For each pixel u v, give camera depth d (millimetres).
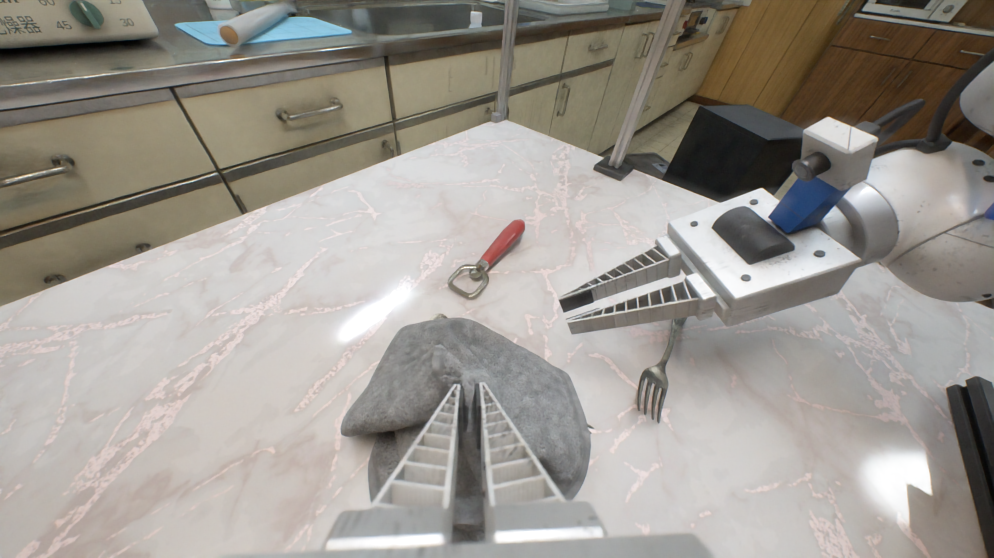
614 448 273
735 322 262
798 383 331
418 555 61
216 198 640
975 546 244
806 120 2675
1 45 463
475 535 223
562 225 492
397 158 600
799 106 2661
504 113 765
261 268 384
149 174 549
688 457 273
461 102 1002
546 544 64
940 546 242
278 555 61
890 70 2278
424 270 403
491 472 101
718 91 3287
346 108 741
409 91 841
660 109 2680
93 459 239
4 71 429
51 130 450
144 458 242
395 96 818
